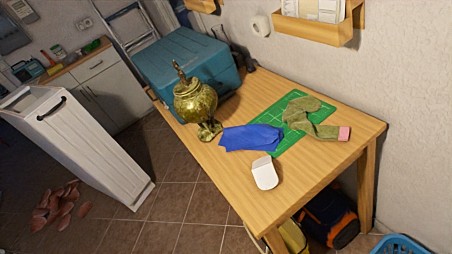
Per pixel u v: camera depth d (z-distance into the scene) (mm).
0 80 2374
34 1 2263
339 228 1205
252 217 725
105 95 2521
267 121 978
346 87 872
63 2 2369
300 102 957
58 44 2417
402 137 796
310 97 959
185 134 1103
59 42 2486
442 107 628
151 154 2357
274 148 869
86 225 2009
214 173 890
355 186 1241
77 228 2020
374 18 636
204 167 927
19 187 2744
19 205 2511
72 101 1420
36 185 2657
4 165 3233
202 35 1262
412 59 618
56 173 2686
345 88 879
